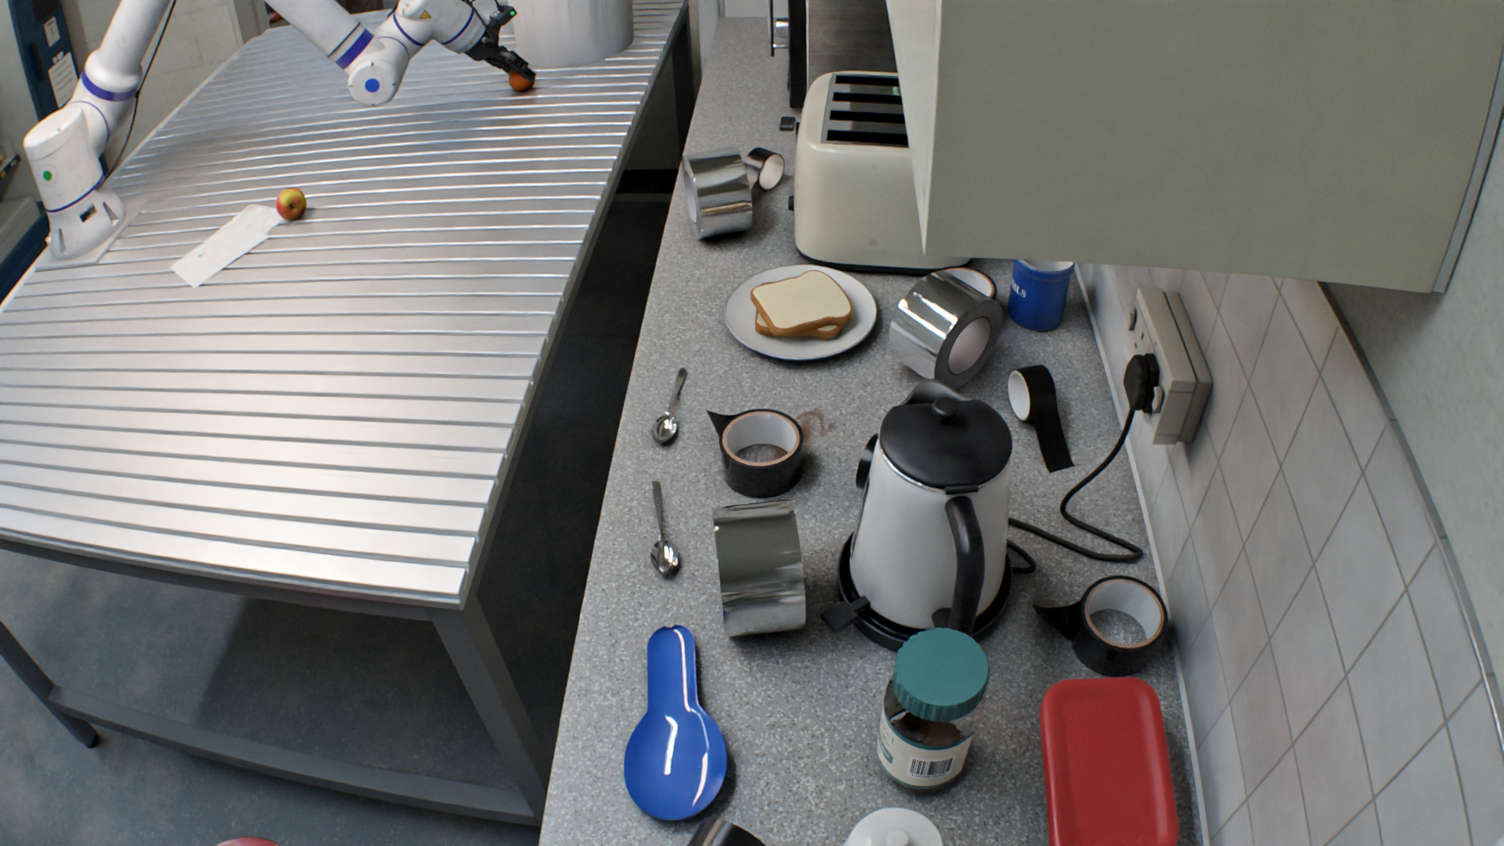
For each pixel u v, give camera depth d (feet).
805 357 4.122
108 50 5.183
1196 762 2.795
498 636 6.798
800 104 5.752
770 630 3.102
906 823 2.512
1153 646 2.977
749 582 2.986
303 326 4.726
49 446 4.200
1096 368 4.135
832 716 3.029
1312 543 2.158
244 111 6.821
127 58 5.287
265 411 4.280
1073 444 3.822
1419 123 1.333
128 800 5.638
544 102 6.355
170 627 6.782
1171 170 1.480
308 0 5.032
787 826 2.764
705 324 4.405
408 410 4.246
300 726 6.219
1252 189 1.483
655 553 3.488
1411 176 1.409
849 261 4.592
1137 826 2.466
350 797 5.846
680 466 3.807
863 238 4.495
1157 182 1.499
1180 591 3.124
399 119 6.357
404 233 5.280
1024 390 3.976
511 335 4.617
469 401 4.313
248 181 5.932
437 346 4.553
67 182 5.130
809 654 3.198
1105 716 2.733
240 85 7.255
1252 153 1.436
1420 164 1.389
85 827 5.411
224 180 5.990
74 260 5.407
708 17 7.145
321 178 5.843
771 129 5.687
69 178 5.128
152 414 4.301
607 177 5.577
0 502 3.881
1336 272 1.576
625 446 3.890
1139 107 1.408
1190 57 1.334
